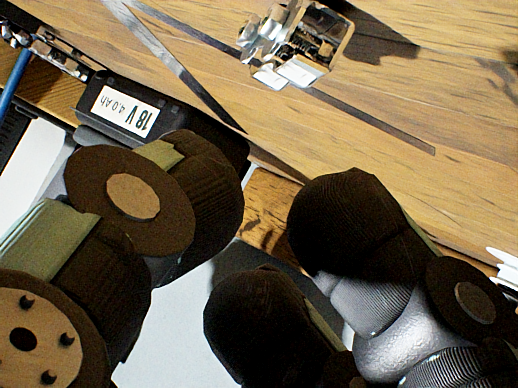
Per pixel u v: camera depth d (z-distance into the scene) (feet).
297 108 1.481
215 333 0.651
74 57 2.471
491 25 0.650
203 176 0.590
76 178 0.525
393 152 1.414
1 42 2.795
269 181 3.104
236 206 0.609
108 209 0.523
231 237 0.621
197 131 2.341
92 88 2.544
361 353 0.591
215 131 2.380
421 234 0.596
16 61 2.804
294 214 0.601
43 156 4.317
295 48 0.895
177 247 0.534
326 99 1.261
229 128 2.412
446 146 1.155
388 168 1.611
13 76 2.804
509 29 0.639
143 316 0.526
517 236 1.606
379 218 0.583
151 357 3.321
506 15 0.616
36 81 2.876
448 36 0.724
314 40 0.806
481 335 0.555
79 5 1.622
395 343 0.570
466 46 0.725
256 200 3.114
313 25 0.840
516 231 1.554
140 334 3.422
